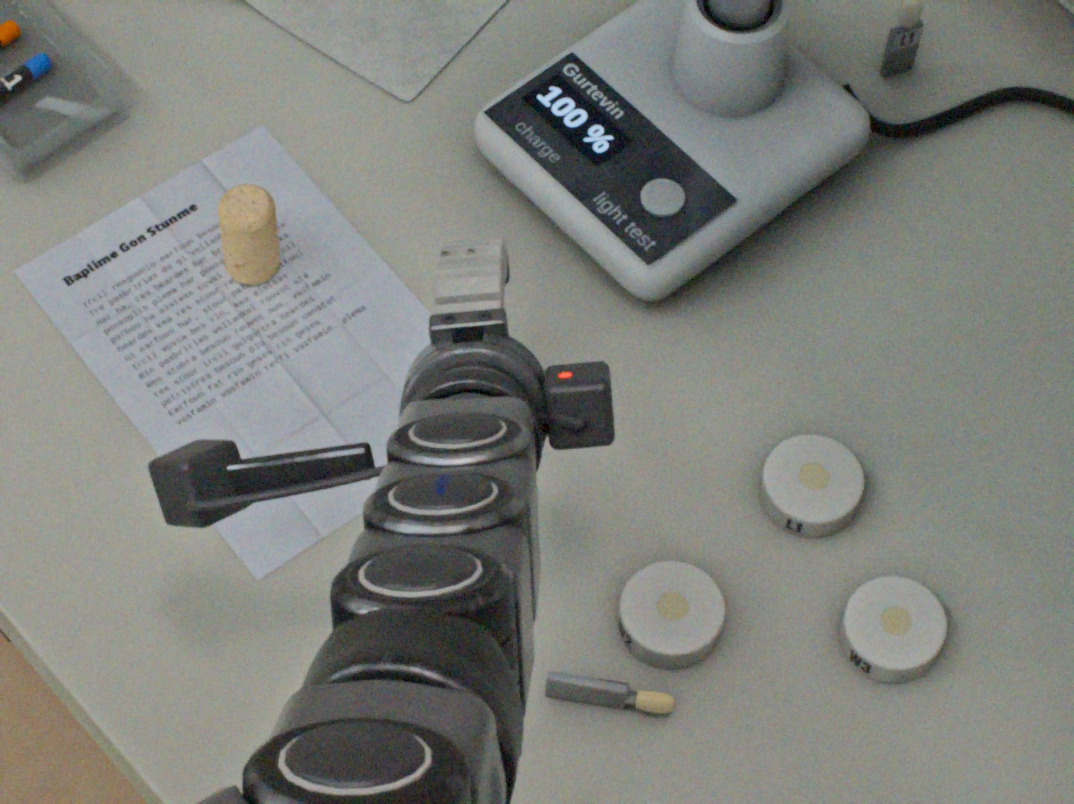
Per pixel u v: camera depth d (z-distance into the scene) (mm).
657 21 1053
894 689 931
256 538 964
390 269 1028
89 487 976
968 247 1035
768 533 965
